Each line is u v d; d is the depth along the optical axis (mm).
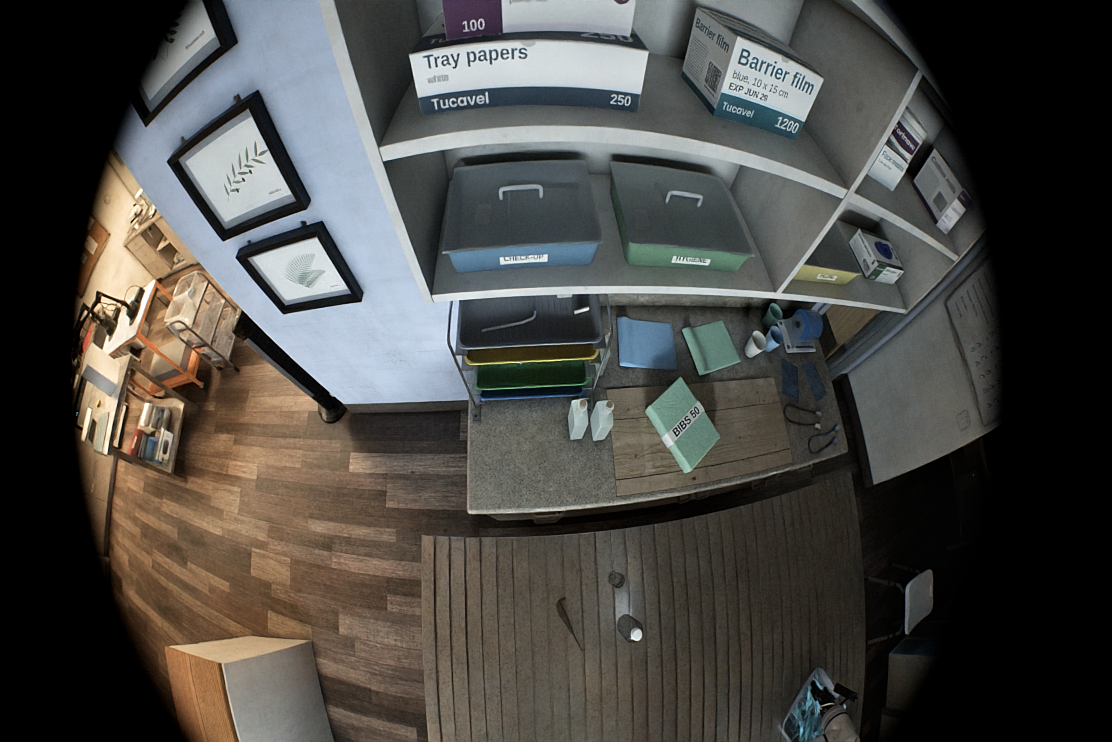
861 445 1780
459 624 856
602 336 762
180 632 1161
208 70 305
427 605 873
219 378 2031
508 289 589
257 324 1086
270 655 1017
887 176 376
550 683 800
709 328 1138
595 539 961
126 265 1859
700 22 328
